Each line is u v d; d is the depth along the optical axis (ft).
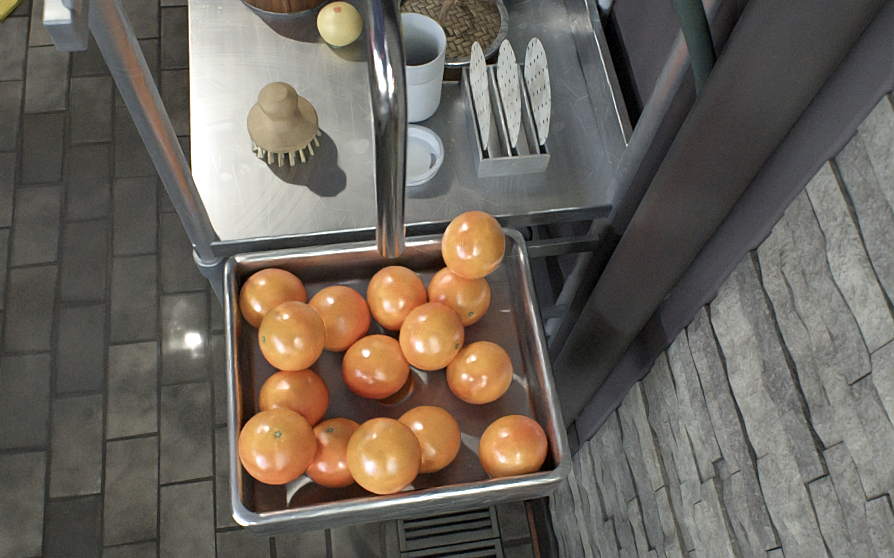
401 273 2.591
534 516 5.244
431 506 2.380
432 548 5.205
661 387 2.905
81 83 6.504
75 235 5.930
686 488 2.728
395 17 1.284
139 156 6.256
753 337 2.156
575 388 3.271
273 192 2.699
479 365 2.469
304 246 2.708
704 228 2.067
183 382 5.526
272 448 2.215
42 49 6.616
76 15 1.439
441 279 2.610
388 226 1.642
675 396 2.732
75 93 6.459
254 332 2.684
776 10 1.450
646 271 2.318
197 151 2.745
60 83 6.487
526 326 2.631
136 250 5.910
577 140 2.882
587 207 2.770
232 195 2.682
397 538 5.192
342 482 2.367
